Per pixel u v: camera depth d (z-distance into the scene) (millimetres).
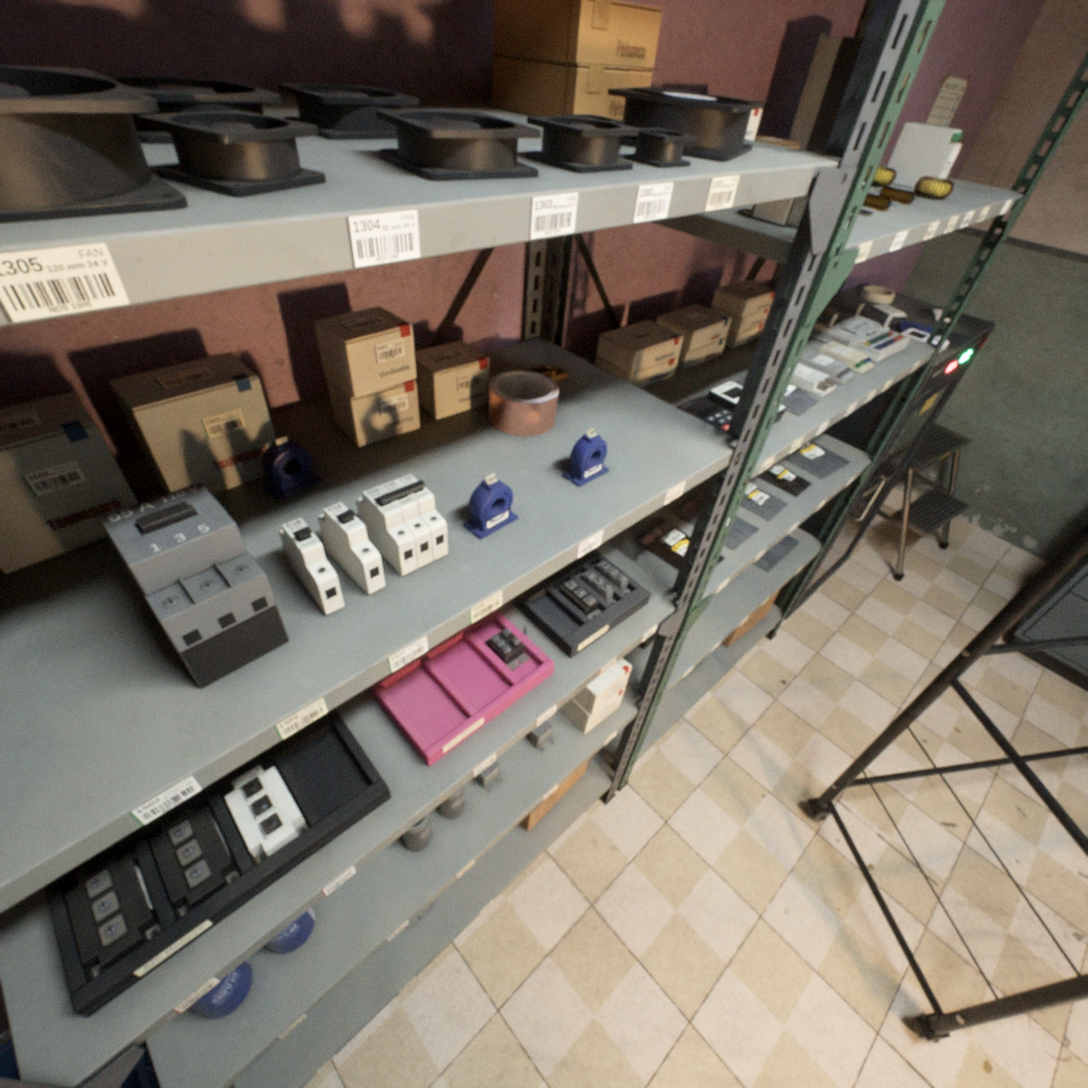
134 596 511
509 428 762
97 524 549
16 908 608
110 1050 533
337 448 709
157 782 392
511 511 639
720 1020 1254
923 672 2033
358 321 661
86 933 569
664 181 403
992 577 2455
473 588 553
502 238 335
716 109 467
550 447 752
